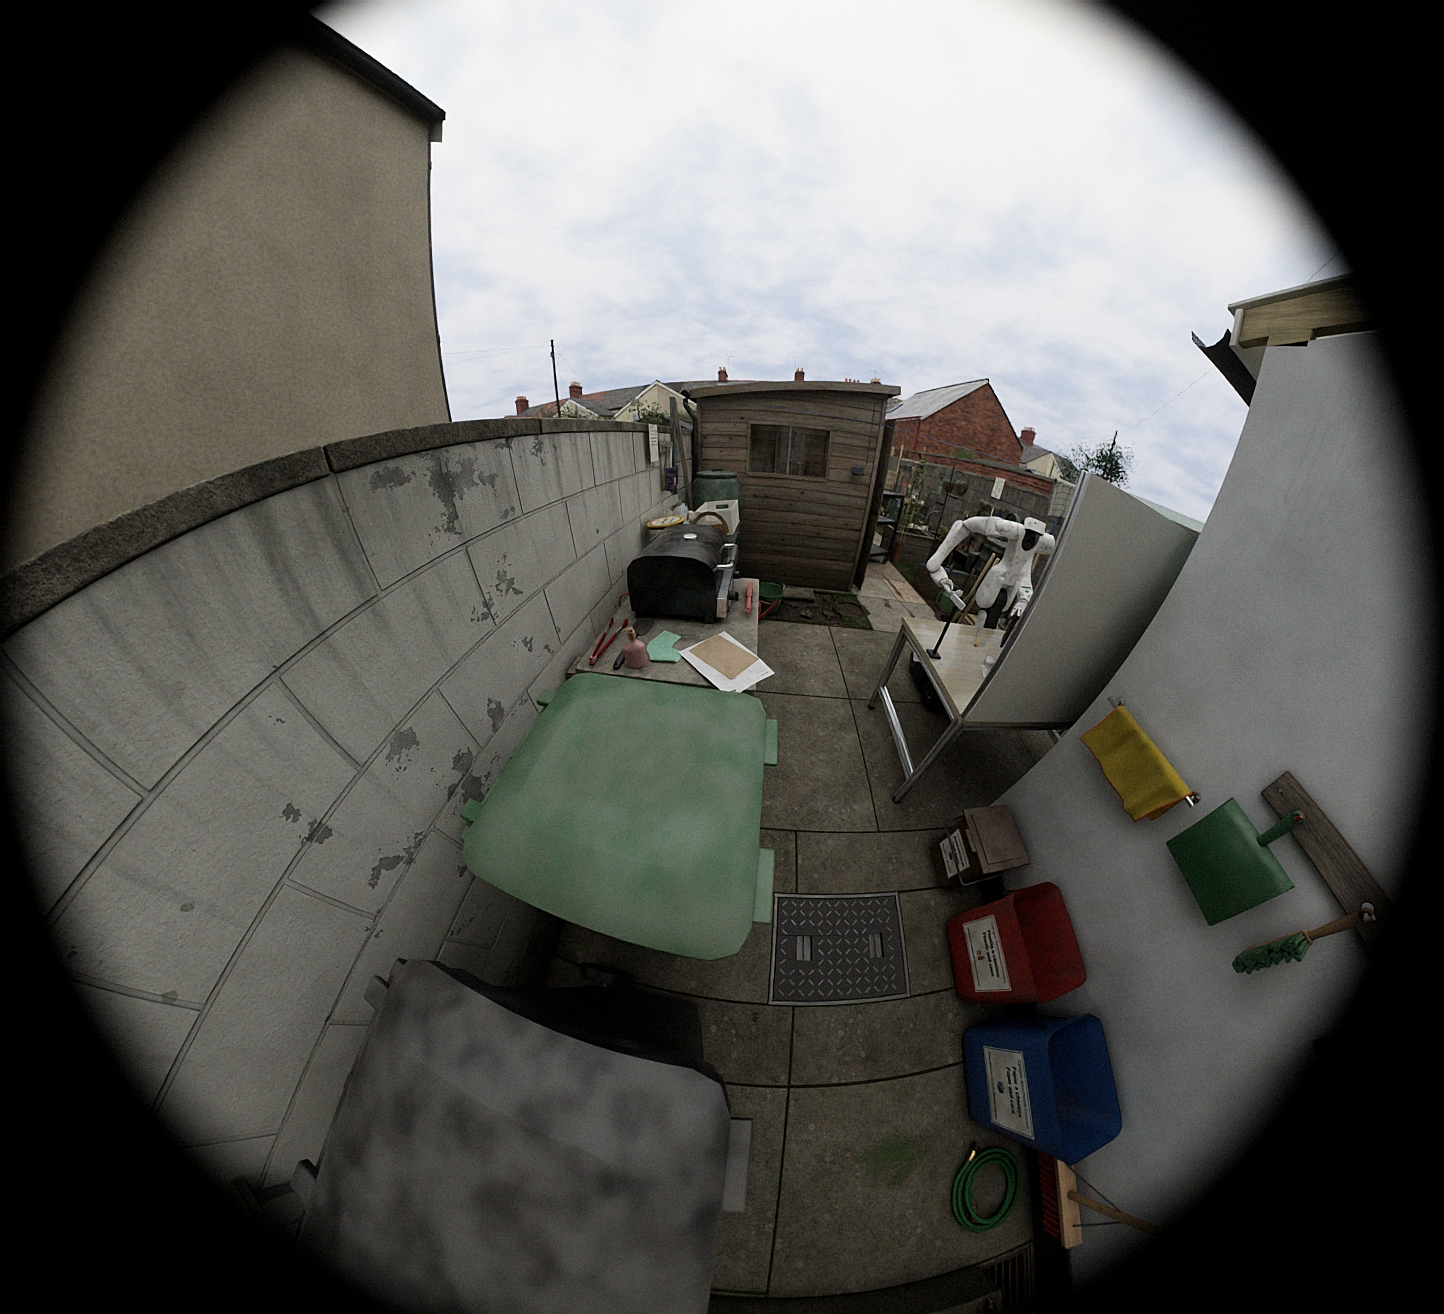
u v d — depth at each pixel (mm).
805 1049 561
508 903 641
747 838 400
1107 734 508
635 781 450
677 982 777
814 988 741
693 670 968
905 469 5885
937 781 1431
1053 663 712
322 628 253
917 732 1728
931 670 1202
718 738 526
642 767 471
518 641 764
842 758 1617
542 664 884
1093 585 532
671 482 1839
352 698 307
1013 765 1423
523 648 787
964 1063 377
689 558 1031
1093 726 597
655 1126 105
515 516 687
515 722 760
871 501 2900
